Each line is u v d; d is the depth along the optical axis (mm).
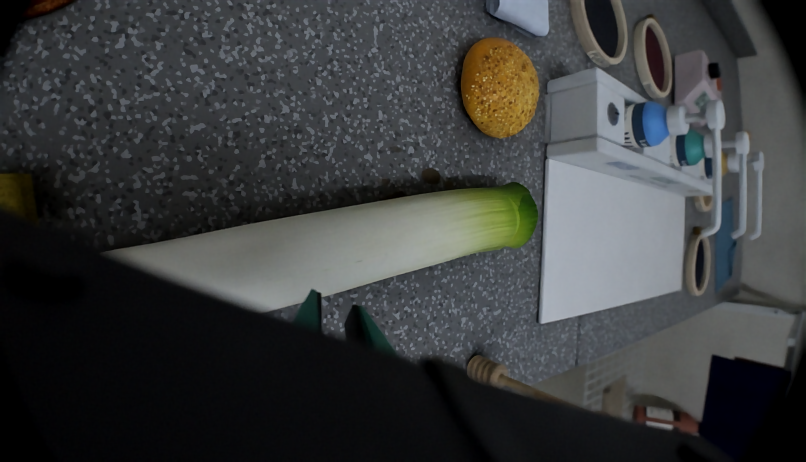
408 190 252
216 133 183
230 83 186
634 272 446
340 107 222
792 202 803
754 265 880
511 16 289
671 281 529
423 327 262
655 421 967
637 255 450
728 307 908
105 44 153
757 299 867
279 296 164
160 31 166
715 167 279
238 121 189
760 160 413
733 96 832
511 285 316
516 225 252
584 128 307
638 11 472
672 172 400
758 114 873
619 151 318
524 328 328
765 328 842
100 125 154
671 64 545
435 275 267
